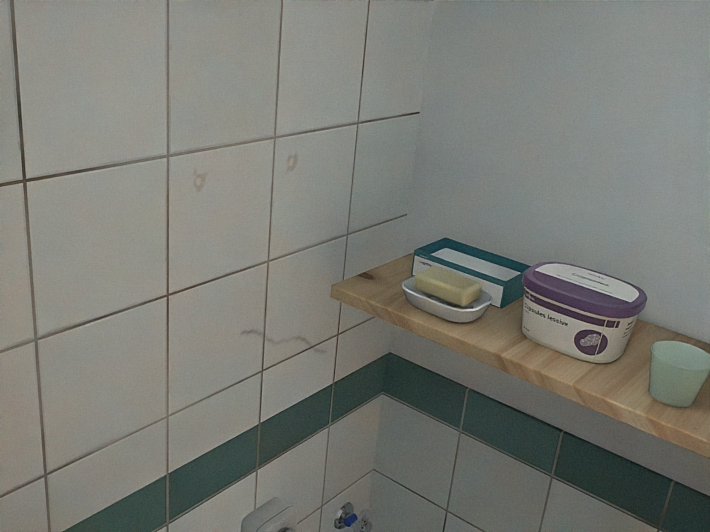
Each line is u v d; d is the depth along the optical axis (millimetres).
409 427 1239
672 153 893
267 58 831
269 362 998
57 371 742
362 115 991
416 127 1097
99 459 819
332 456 1195
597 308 813
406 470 1267
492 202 1055
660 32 869
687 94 867
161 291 815
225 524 1031
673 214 909
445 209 1105
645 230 934
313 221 979
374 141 1029
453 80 1047
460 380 1163
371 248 1102
